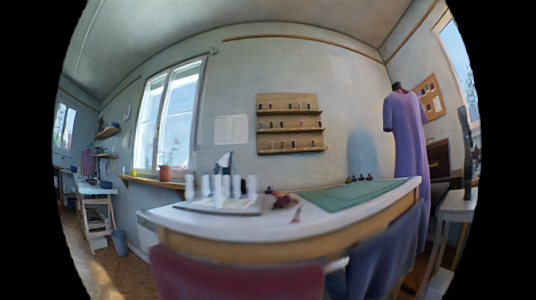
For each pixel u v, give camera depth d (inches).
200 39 46.19
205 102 40.35
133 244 29.46
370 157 37.53
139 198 34.05
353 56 45.32
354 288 6.64
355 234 11.46
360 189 19.72
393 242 6.91
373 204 10.91
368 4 26.36
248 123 39.10
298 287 7.06
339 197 17.88
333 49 45.28
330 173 36.75
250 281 7.58
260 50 44.02
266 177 36.58
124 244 23.50
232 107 39.96
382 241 7.57
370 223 11.58
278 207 17.40
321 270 7.85
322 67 43.11
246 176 36.59
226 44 44.88
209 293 6.82
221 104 40.16
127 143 37.93
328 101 40.65
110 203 27.21
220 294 6.86
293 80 41.73
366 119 39.94
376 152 37.84
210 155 37.47
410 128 16.89
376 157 37.53
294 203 19.96
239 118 39.27
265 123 38.62
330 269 8.07
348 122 39.53
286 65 42.81
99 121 32.87
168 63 44.49
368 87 42.57
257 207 17.03
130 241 29.47
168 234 11.27
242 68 42.50
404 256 6.23
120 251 19.39
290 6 39.77
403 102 18.34
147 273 22.90
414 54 21.31
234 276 7.86
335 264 8.29
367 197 13.74
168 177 32.57
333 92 41.32
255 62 42.95
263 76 41.89
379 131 39.27
